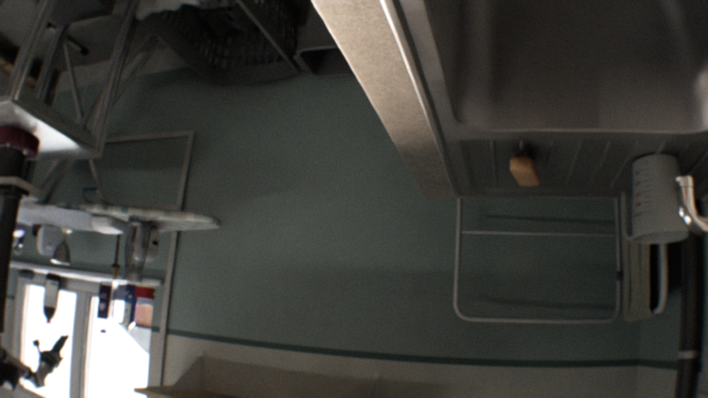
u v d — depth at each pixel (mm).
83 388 2082
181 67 2146
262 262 1789
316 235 1759
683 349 874
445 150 768
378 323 1619
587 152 735
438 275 1606
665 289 875
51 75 1586
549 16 694
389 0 424
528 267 1532
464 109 676
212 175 1947
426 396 1514
